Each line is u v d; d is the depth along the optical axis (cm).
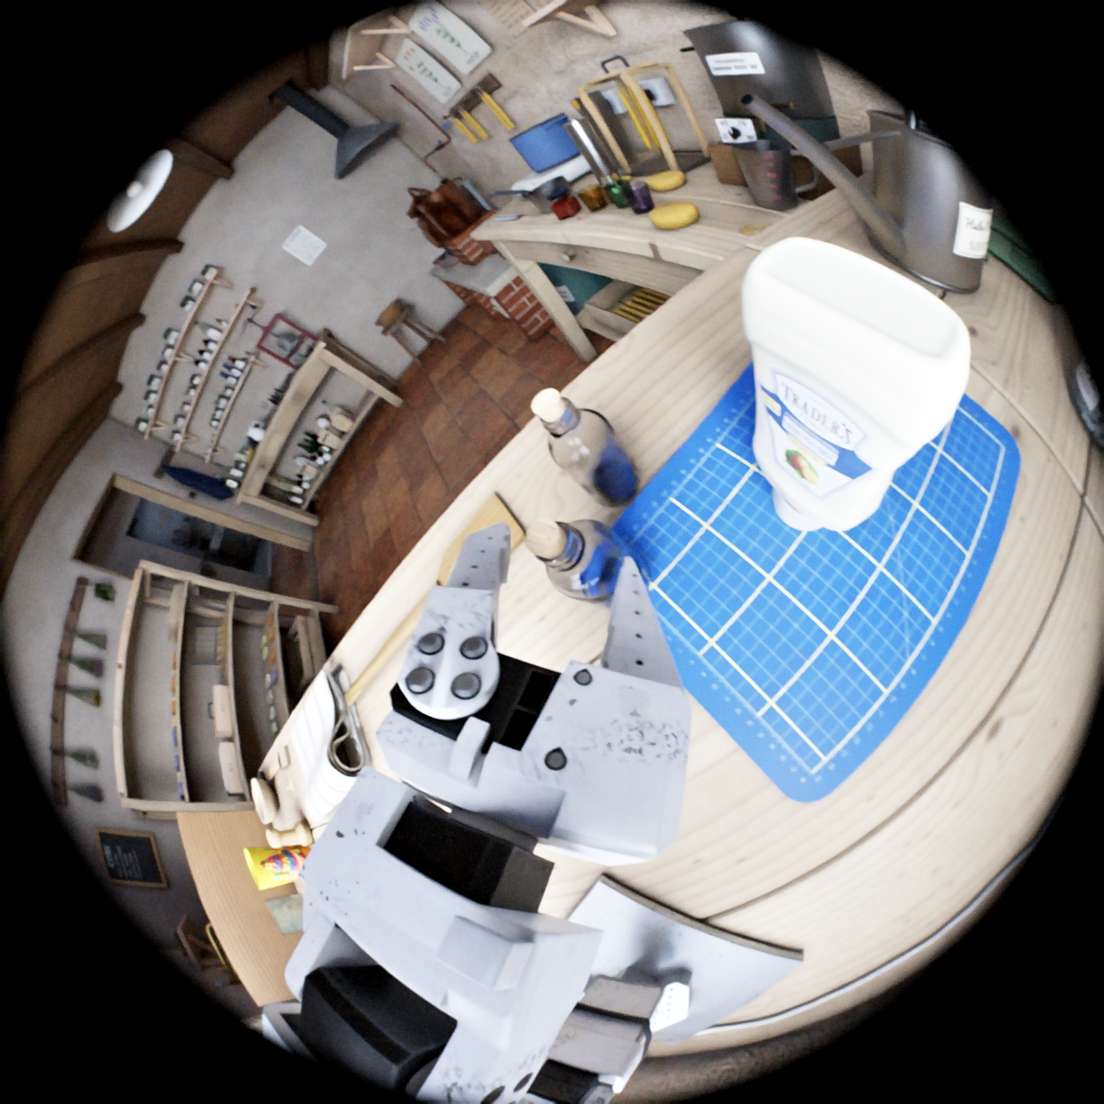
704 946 10.2
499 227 73.0
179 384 137.9
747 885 11.7
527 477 28.3
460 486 167.6
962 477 10.5
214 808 62.4
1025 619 6.3
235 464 202.0
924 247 8.8
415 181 137.3
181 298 96.0
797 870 10.5
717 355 22.0
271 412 210.0
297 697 163.1
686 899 13.0
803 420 9.1
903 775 9.3
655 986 8.3
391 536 190.8
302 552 279.8
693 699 17.5
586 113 37.3
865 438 6.9
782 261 5.8
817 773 12.2
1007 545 8.0
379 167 115.1
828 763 12.1
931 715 9.5
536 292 109.1
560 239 55.7
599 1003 7.3
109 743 41.9
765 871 11.5
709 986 8.1
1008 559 7.9
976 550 9.5
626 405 25.1
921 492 12.3
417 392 228.9
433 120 75.1
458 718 6.4
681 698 7.0
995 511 8.7
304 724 35.7
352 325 204.7
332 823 5.0
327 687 33.1
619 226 43.3
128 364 90.1
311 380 182.6
